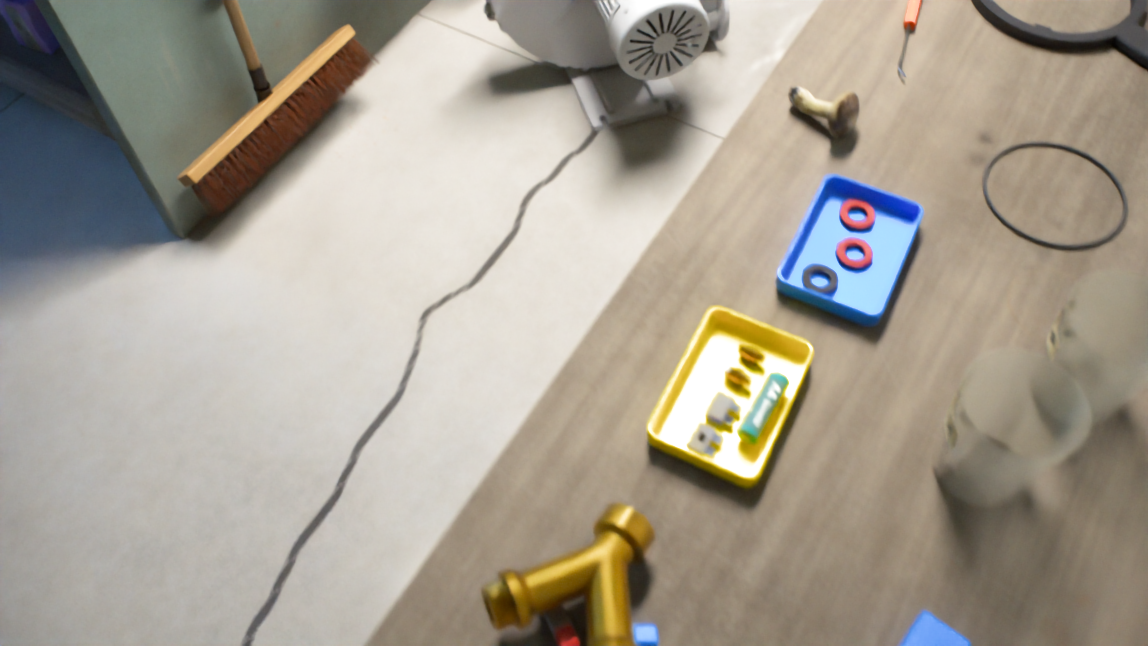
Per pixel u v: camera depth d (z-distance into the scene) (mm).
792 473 618
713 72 2113
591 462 626
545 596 541
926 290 692
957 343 667
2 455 1651
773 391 630
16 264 1878
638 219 1893
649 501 610
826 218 728
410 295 1810
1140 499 601
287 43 1916
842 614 568
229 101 1846
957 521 597
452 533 602
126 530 1570
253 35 1827
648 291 699
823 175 754
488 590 537
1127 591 570
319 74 1959
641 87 2073
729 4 2235
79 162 2022
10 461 1644
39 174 2007
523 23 1931
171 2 1631
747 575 582
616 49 1715
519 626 538
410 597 581
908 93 800
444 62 2157
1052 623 561
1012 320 676
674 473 620
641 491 614
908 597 572
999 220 725
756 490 612
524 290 1808
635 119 2033
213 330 1779
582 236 1874
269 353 1748
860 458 622
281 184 1972
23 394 1716
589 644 522
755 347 668
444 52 2175
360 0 2053
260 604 1496
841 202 736
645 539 566
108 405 1699
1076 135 769
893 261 704
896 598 572
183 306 1811
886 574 580
